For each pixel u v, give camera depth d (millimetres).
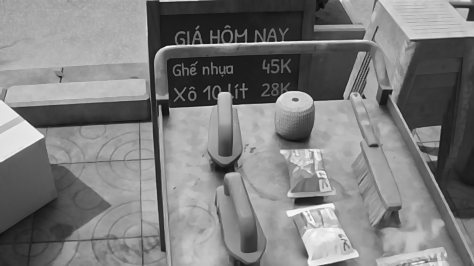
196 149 1087
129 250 2014
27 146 1947
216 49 1194
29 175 2017
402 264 877
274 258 906
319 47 1223
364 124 1052
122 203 2178
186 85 1729
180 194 1000
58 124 2501
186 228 944
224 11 1628
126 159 2358
